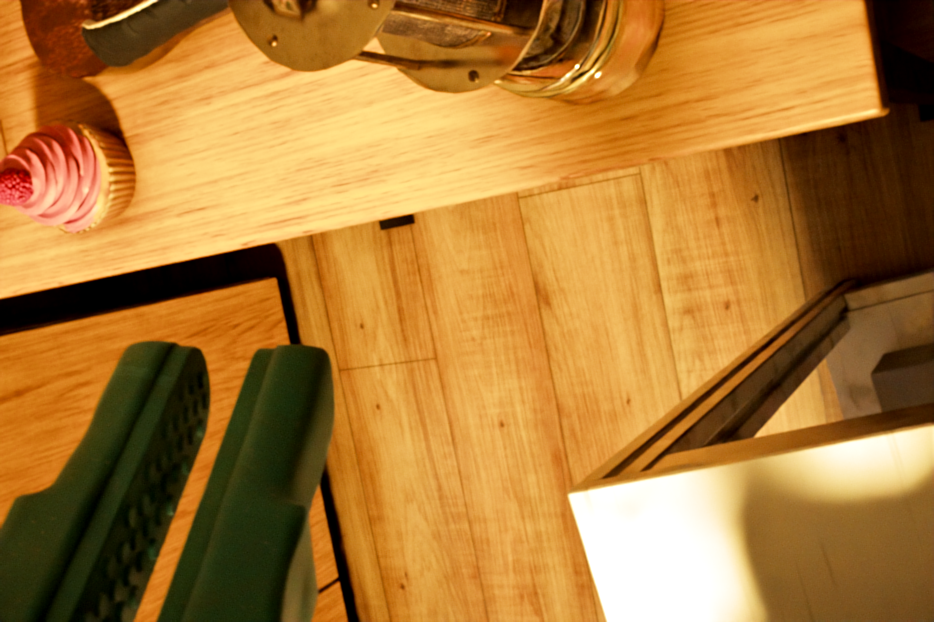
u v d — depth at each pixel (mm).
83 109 640
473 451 1563
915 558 496
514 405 1518
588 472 1479
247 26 317
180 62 599
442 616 1637
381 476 1649
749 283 1331
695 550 547
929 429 483
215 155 598
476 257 1508
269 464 140
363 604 1707
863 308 1124
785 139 1283
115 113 628
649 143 478
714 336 1363
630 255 1399
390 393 1616
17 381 1166
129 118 624
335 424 1675
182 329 1392
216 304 1453
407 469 1624
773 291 1319
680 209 1357
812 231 1285
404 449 1620
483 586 1593
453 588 1619
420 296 1563
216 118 593
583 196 1417
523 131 507
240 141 588
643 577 563
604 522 569
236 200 596
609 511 566
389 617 1686
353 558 1702
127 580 135
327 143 561
